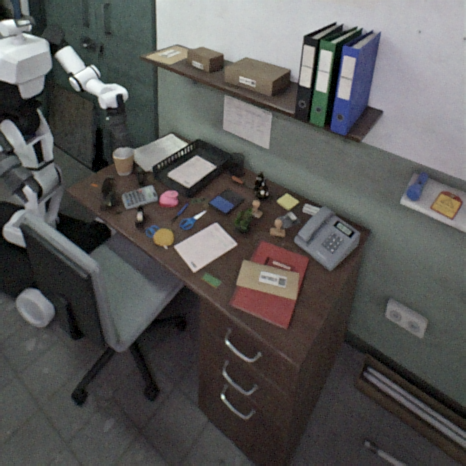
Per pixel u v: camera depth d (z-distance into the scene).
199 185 1.836
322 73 1.302
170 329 1.934
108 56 2.711
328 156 1.719
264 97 1.550
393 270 1.669
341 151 1.674
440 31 1.326
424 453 1.544
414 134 1.467
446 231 1.488
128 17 2.471
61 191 2.083
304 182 1.835
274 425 1.323
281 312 1.287
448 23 1.305
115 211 1.682
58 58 1.927
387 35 1.434
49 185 1.966
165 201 1.725
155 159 2.044
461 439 1.572
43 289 1.519
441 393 1.681
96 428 1.546
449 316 1.569
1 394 1.631
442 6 1.303
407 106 1.456
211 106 2.079
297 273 1.431
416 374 1.733
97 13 2.660
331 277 1.443
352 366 1.830
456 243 1.477
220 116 2.057
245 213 1.636
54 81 3.274
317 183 1.792
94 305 1.285
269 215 1.723
